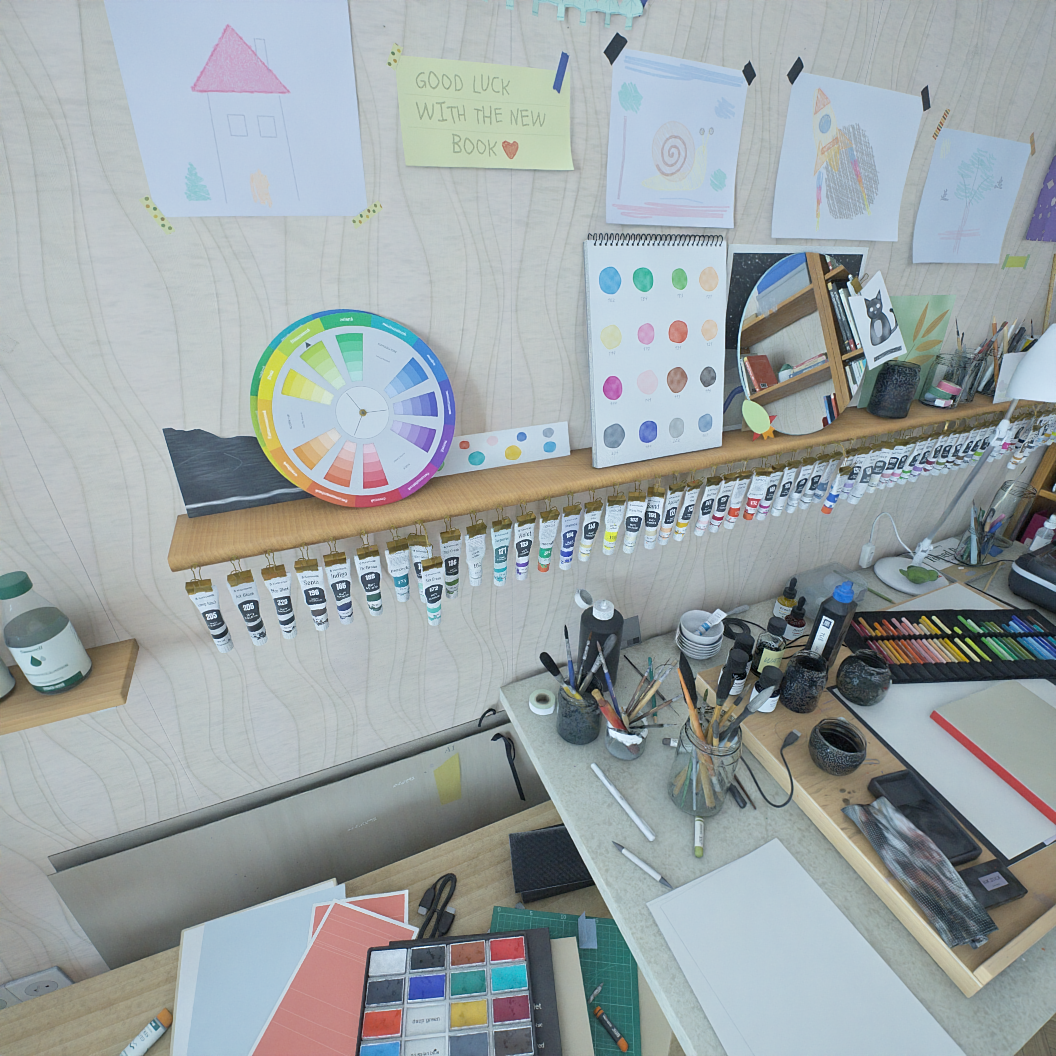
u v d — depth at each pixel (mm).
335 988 731
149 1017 744
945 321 1090
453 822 1112
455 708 1033
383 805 1018
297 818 948
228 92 498
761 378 880
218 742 846
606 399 771
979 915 618
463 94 578
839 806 775
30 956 892
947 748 858
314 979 739
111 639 699
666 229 751
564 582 994
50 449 574
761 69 697
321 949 772
